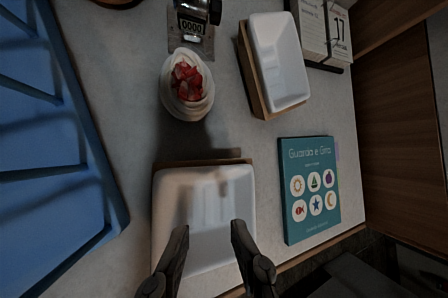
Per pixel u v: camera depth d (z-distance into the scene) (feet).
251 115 0.596
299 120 0.706
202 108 0.383
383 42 0.752
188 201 0.398
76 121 0.332
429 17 0.660
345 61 0.770
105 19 0.418
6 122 0.290
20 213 0.289
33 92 0.265
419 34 0.691
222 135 0.538
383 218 0.851
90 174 0.336
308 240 0.673
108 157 0.398
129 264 0.400
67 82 0.336
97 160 0.350
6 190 0.284
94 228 0.332
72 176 0.323
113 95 0.413
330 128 0.798
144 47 0.454
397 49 0.766
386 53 0.810
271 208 0.603
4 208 0.281
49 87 0.318
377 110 0.860
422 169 0.698
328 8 0.732
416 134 0.712
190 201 0.400
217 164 0.399
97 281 0.371
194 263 0.331
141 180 0.425
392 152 0.801
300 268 3.847
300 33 0.637
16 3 0.308
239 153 0.561
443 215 0.643
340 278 3.744
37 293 0.182
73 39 0.386
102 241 0.337
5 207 0.282
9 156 0.288
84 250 0.261
